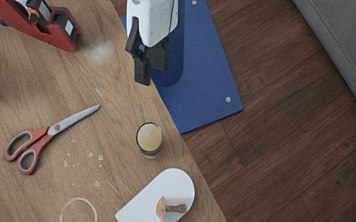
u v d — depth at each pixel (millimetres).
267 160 1951
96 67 1093
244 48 2128
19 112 1054
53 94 1070
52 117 1050
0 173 1004
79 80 1082
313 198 1893
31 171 998
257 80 2075
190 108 2015
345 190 1903
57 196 989
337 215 1867
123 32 1124
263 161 1949
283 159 1952
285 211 1876
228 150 1966
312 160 1949
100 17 1138
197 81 2057
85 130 1041
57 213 976
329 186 1910
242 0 2214
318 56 2116
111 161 1017
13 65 1094
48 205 982
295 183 1916
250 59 2110
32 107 1058
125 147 1028
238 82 2072
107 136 1036
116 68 1092
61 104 1061
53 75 1086
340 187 1908
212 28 2146
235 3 2208
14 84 1078
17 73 1087
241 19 2179
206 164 1946
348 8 1863
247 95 2051
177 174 980
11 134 1036
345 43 1980
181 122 1993
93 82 1080
